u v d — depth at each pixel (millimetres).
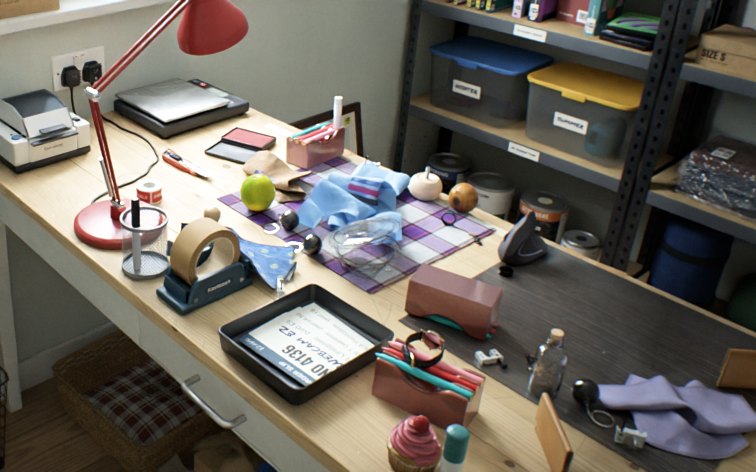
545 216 2512
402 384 1046
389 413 1054
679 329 1196
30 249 2064
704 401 1040
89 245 1451
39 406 2139
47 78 1922
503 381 1103
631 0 2345
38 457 1974
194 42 1441
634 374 1108
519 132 2506
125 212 1362
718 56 1944
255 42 2292
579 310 1247
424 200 1576
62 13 1852
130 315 1389
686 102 2269
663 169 2291
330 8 2431
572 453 905
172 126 1867
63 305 2195
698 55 1981
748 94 1885
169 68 2136
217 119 1946
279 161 1682
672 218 2189
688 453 968
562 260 1378
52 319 2188
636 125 2125
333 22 2461
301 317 1236
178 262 1263
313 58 2462
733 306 2137
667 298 1269
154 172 1719
